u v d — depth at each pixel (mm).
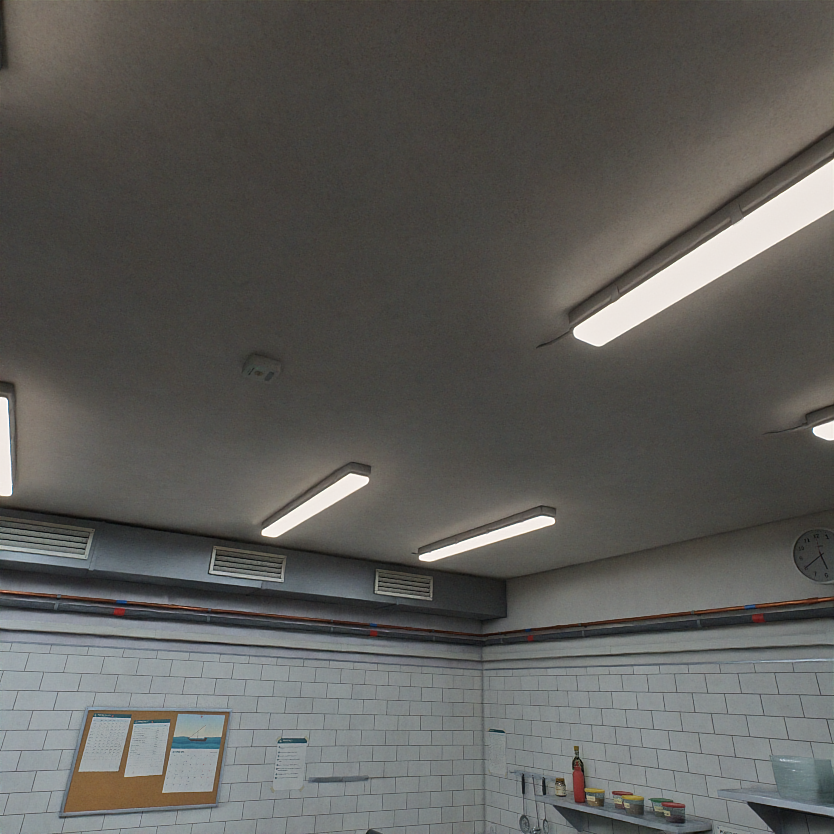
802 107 1034
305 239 1364
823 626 2957
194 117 1086
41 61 1001
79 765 3484
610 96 1023
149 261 1452
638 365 1823
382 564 4540
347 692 4422
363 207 1269
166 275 1499
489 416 2182
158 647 3903
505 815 4450
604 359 1797
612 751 3799
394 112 1063
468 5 898
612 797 3723
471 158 1147
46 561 3451
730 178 1173
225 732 3919
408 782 4424
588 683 4085
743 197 1197
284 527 3389
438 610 4748
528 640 4587
